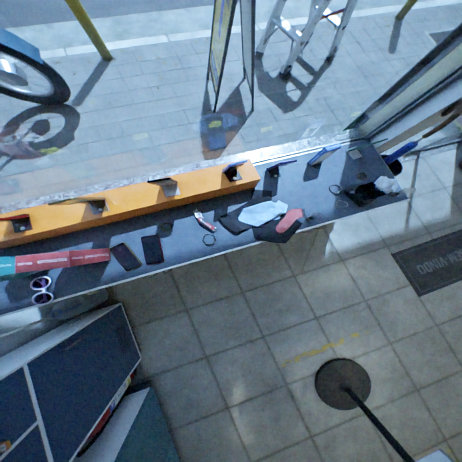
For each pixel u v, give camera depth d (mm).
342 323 1236
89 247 694
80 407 651
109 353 866
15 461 461
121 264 681
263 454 1059
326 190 813
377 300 1284
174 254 711
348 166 846
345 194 812
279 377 1144
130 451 734
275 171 814
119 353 922
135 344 1062
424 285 1325
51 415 566
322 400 1120
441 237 1412
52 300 650
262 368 1147
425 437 1136
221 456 1043
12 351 713
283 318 1215
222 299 1212
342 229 1371
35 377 571
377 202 820
